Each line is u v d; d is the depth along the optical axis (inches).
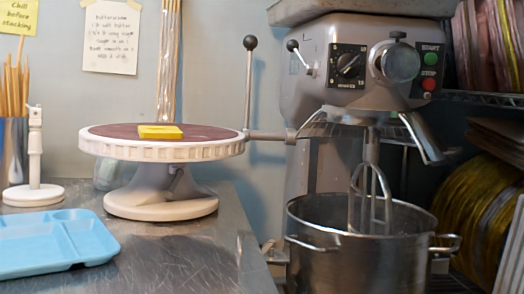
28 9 52.94
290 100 49.41
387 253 36.89
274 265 41.39
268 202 59.49
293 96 48.26
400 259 37.22
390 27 38.25
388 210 37.03
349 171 51.37
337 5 37.36
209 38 56.62
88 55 54.34
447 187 53.14
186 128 44.52
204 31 56.46
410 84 38.75
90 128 40.85
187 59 56.39
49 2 53.31
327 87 37.57
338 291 37.59
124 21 54.74
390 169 61.91
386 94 38.49
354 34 37.57
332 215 49.61
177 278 28.02
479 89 47.76
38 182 42.20
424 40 38.60
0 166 43.31
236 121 57.98
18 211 38.90
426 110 62.09
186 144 35.72
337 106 40.26
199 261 30.70
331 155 50.88
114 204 38.91
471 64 48.99
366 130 40.82
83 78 54.58
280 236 60.11
